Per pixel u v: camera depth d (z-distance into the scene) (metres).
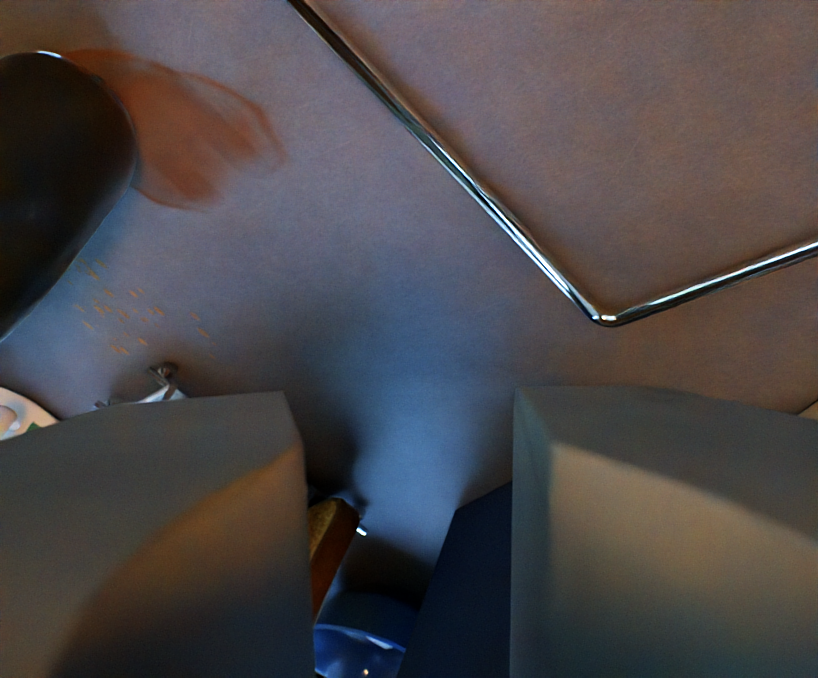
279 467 0.058
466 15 0.295
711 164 0.307
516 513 0.088
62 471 0.058
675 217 0.326
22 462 0.061
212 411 0.076
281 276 0.409
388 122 0.334
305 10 0.304
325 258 0.393
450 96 0.318
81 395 0.533
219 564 0.051
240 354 0.459
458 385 0.426
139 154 0.381
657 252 0.339
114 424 0.073
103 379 0.514
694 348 0.367
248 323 0.440
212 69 0.340
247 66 0.335
